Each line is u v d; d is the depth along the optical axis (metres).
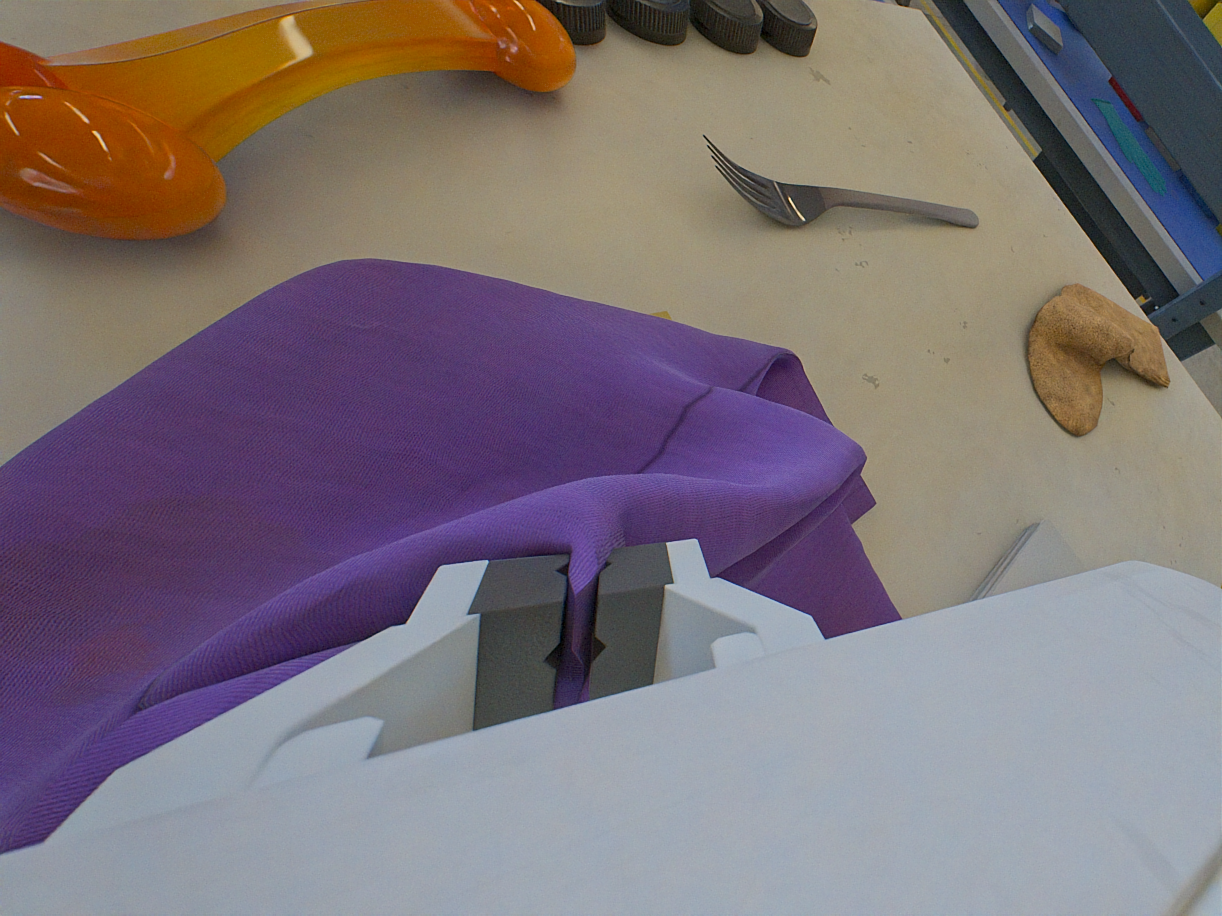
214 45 0.123
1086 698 0.053
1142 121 0.976
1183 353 0.863
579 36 0.217
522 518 0.075
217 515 0.102
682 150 0.229
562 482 0.126
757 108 0.269
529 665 0.064
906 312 0.269
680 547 0.083
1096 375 0.339
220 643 0.067
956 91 0.413
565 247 0.181
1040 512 0.264
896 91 0.359
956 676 0.052
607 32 0.232
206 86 0.122
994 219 0.363
